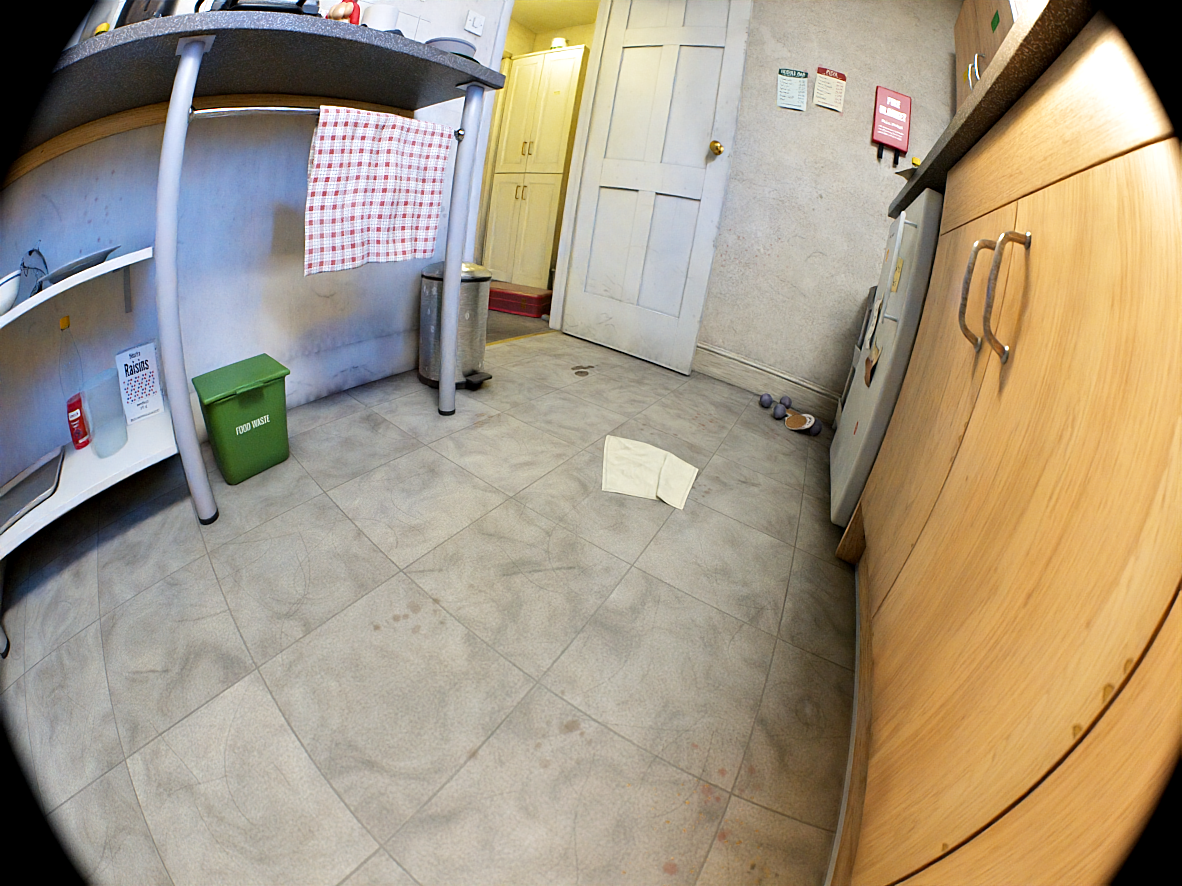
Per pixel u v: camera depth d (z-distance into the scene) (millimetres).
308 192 574
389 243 800
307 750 338
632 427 1320
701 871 314
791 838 341
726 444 1339
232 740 293
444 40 667
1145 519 57
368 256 775
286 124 668
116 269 297
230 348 792
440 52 620
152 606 367
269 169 693
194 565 480
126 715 201
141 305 496
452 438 1061
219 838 178
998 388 290
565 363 1790
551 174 2808
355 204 676
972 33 499
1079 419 141
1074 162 105
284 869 199
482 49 1070
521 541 773
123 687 228
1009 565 205
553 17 2345
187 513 567
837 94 1254
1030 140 175
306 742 346
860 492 880
